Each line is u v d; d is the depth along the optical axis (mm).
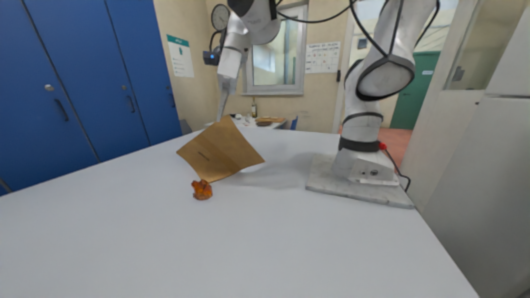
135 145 980
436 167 1236
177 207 424
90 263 276
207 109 2230
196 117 2056
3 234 333
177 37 1620
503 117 603
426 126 1451
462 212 728
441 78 1318
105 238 328
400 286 237
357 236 328
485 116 678
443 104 1254
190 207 425
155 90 1050
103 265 273
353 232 338
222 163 599
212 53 438
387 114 4406
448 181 839
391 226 348
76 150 725
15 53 534
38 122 607
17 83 547
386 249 297
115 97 845
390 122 4452
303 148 849
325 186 480
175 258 289
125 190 500
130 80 901
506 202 555
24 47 549
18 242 314
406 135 3797
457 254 717
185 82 1812
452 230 767
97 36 735
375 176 485
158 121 1104
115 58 817
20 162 577
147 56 967
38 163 620
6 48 515
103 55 768
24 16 538
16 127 559
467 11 1104
